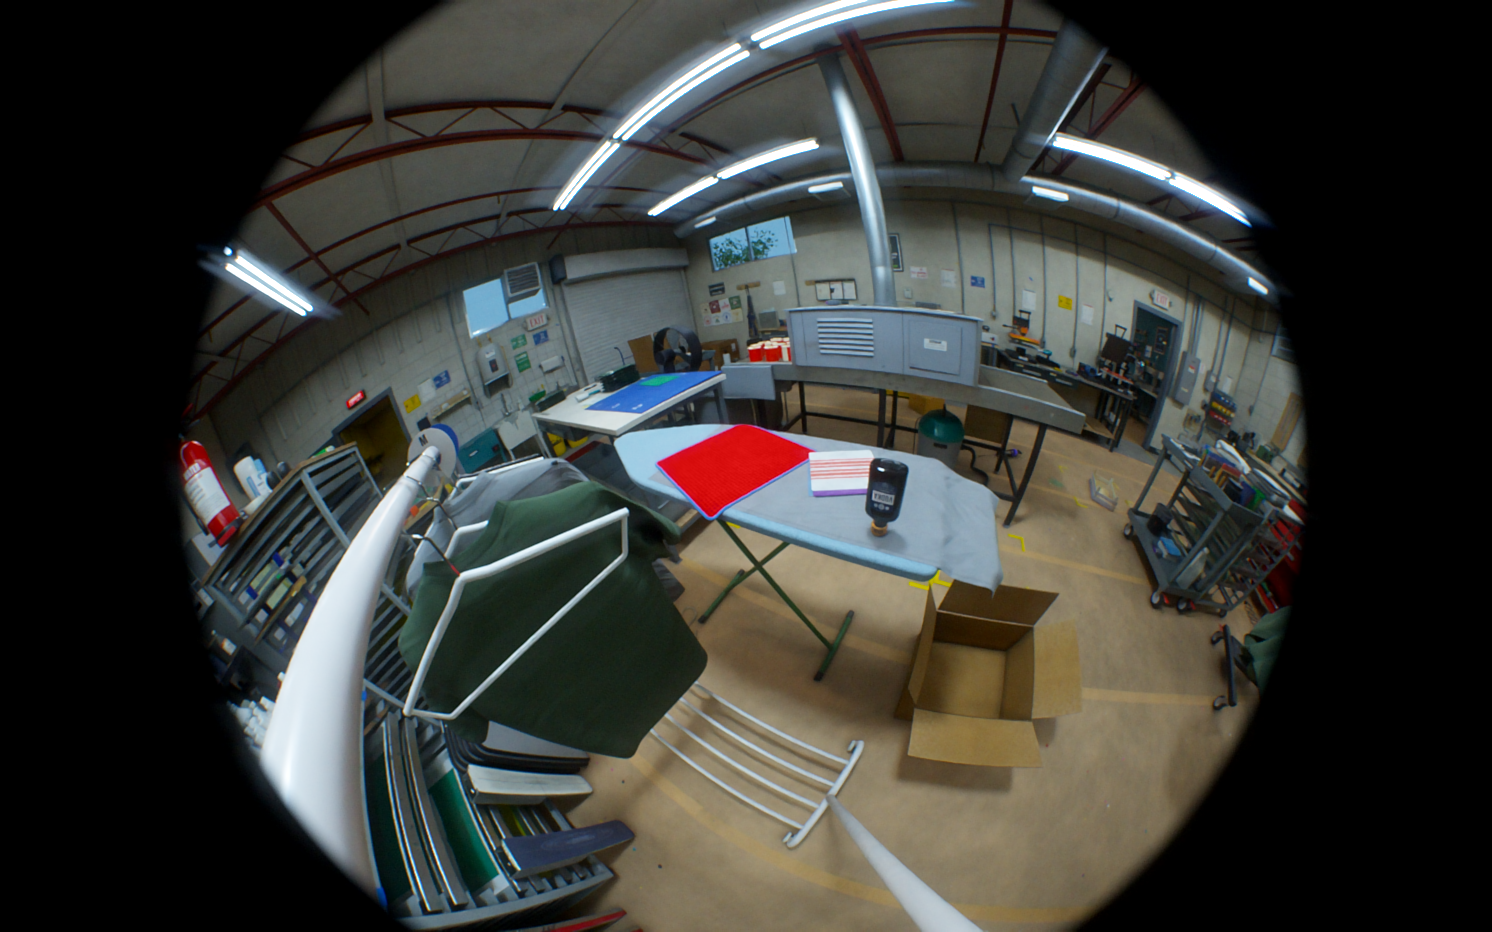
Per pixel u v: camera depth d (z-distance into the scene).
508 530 0.275
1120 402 1.173
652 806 0.491
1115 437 1.281
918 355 1.173
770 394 1.886
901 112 0.687
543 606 0.316
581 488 0.371
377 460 2.670
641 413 1.214
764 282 4.086
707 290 4.756
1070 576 0.799
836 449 0.729
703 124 1.116
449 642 0.181
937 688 0.735
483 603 0.234
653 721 0.560
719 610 1.323
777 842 0.356
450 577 0.202
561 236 2.568
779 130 1.260
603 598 0.407
